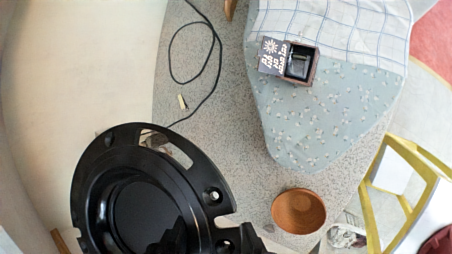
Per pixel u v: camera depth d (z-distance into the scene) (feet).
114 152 0.400
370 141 0.861
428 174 0.811
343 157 0.997
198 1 0.930
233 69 1.110
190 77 1.298
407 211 2.058
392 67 0.501
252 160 1.351
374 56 0.531
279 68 0.711
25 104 0.567
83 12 0.541
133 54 1.153
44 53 0.506
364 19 0.446
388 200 3.152
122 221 0.504
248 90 1.132
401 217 3.038
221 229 0.357
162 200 0.473
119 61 1.084
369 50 0.530
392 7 0.287
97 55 0.888
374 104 0.650
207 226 0.360
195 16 1.014
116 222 0.510
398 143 1.489
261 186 1.406
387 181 2.436
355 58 0.592
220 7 0.901
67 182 1.125
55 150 0.937
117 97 1.260
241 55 1.035
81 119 1.053
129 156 0.389
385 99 0.604
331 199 1.148
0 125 0.362
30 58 0.427
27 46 0.347
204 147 1.527
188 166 1.721
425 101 1.852
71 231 1.171
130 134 0.392
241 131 1.294
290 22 0.661
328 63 0.686
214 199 0.377
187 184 0.365
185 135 1.578
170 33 1.182
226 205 0.354
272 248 1.523
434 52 1.097
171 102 1.500
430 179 0.772
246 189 1.491
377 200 3.322
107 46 0.910
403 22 0.306
